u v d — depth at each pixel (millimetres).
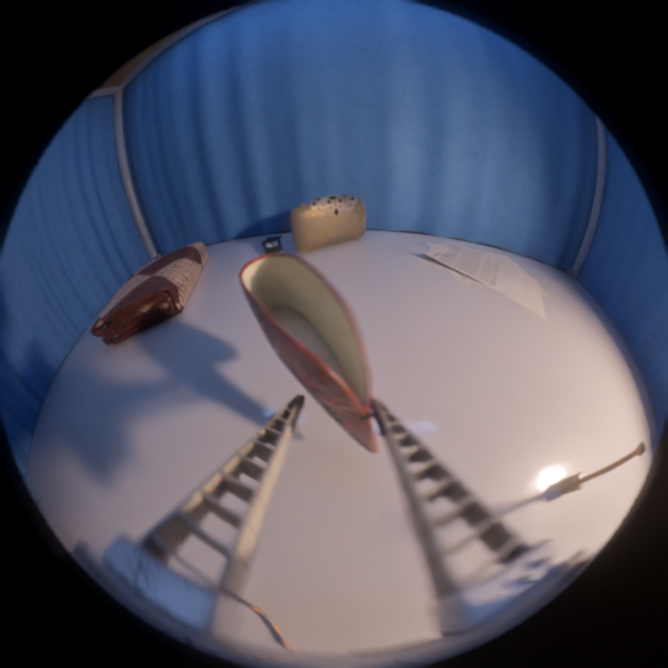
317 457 141
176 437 146
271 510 109
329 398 81
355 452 142
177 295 280
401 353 209
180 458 131
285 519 104
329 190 458
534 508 66
